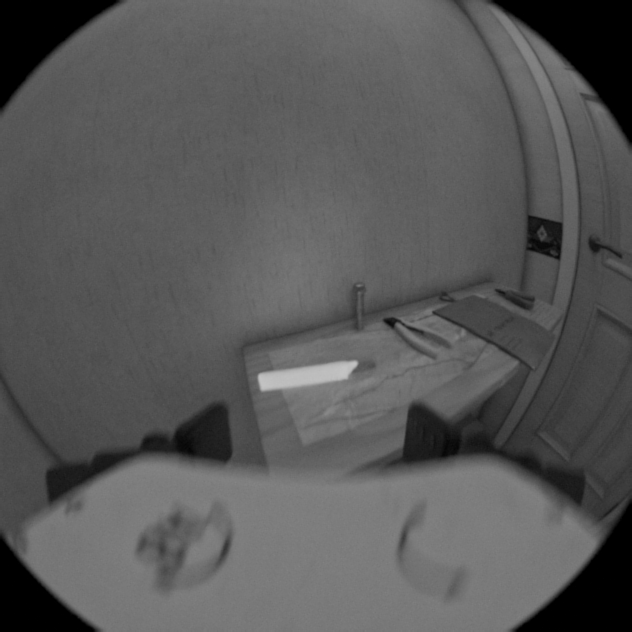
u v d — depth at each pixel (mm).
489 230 431
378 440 175
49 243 177
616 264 176
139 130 175
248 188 263
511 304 362
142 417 337
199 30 107
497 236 450
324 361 289
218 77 174
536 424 551
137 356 297
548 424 495
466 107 278
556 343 471
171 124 189
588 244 274
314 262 333
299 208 295
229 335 335
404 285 403
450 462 59
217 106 198
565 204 308
